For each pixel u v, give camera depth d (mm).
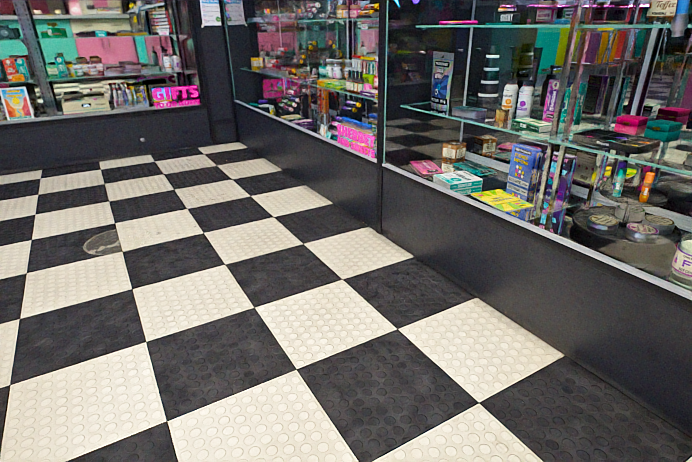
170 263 1553
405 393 993
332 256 1578
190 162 2683
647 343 906
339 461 843
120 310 1302
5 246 1696
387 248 1627
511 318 1223
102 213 1978
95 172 2533
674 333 856
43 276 1487
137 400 989
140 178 2420
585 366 1049
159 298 1355
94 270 1518
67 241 1726
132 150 2801
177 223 1864
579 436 884
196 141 2978
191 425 924
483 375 1039
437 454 853
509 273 1191
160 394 1003
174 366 1085
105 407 972
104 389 1020
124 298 1359
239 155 2806
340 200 1961
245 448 872
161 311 1294
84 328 1227
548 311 1107
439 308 1283
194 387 1021
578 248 989
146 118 2774
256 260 1562
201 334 1195
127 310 1301
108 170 2564
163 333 1201
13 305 1335
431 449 863
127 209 2015
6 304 1340
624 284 920
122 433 909
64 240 1735
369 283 1412
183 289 1399
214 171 2511
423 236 1488
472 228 1274
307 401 977
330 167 1972
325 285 1406
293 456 854
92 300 1352
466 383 1017
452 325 1211
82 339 1184
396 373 1050
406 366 1071
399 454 854
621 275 917
